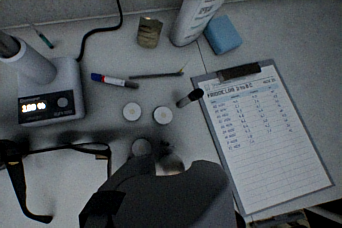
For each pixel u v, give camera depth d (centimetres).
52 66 15.1
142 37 19.2
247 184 17.3
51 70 14.8
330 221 80.6
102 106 18.8
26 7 18.1
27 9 18.3
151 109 19.0
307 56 21.9
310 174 17.9
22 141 17.4
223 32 20.1
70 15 20.3
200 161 9.5
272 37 22.3
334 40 22.8
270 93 19.9
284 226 99.8
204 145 18.4
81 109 16.0
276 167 17.9
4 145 13.6
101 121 18.4
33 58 12.3
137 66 20.2
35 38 20.3
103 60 20.1
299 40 22.4
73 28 20.9
